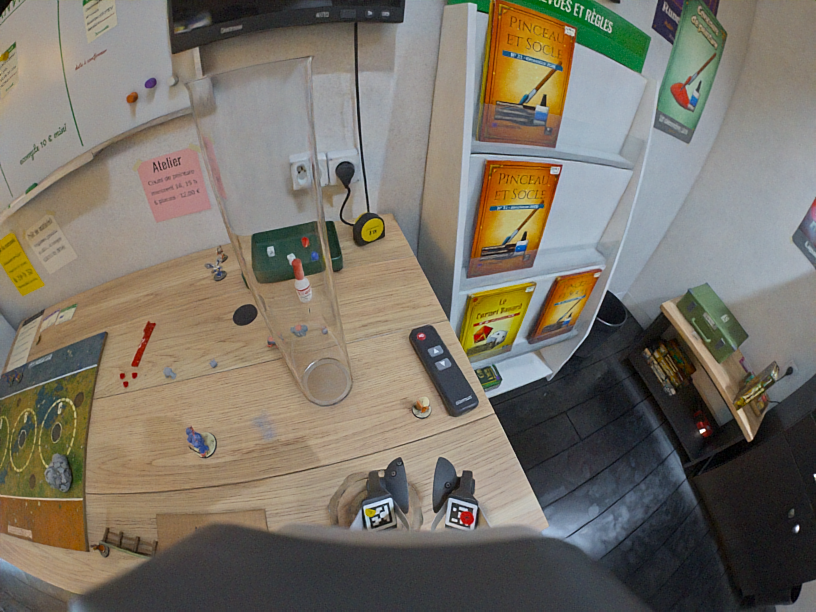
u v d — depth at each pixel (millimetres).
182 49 247
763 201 705
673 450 1102
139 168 386
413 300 538
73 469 226
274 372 420
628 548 817
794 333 655
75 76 159
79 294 460
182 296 494
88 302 450
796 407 535
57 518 158
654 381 1267
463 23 346
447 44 411
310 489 322
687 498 924
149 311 460
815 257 496
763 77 419
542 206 653
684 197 1123
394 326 497
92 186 342
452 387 414
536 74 450
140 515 239
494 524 313
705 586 601
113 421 311
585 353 1394
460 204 552
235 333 455
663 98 636
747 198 786
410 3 359
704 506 881
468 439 385
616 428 1179
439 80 481
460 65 402
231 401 380
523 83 460
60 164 251
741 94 583
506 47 399
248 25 271
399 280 568
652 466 1049
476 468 360
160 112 329
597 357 1438
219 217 561
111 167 346
